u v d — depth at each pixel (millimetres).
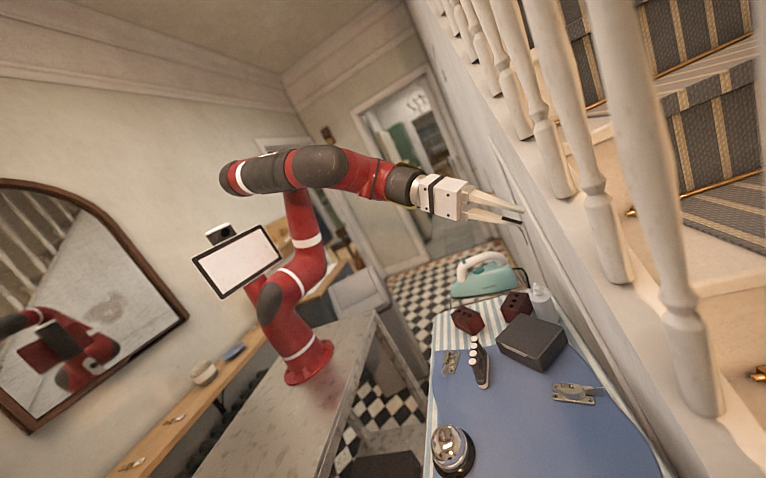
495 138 776
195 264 774
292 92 3033
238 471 690
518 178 686
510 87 495
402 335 1669
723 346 400
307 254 953
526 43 382
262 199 2082
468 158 2875
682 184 519
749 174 484
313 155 480
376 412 1700
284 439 716
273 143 2463
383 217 3353
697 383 273
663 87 528
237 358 1284
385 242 3474
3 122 1005
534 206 635
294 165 498
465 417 527
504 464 430
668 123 490
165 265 1310
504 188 1041
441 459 447
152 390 1097
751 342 389
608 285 376
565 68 290
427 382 1726
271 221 2080
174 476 1059
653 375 320
